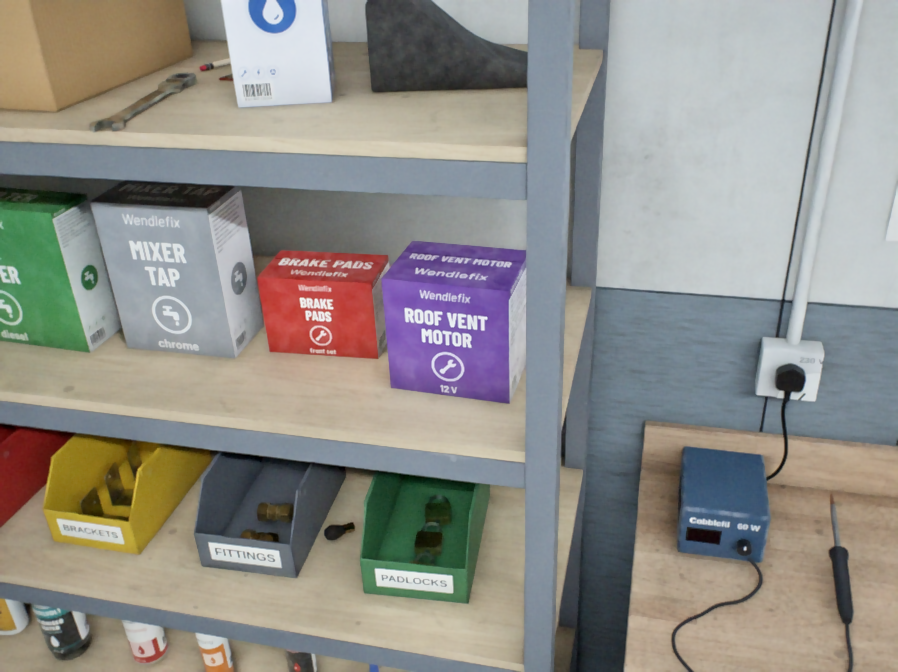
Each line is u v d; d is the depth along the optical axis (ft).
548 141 2.499
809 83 3.634
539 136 2.498
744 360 4.337
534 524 3.232
